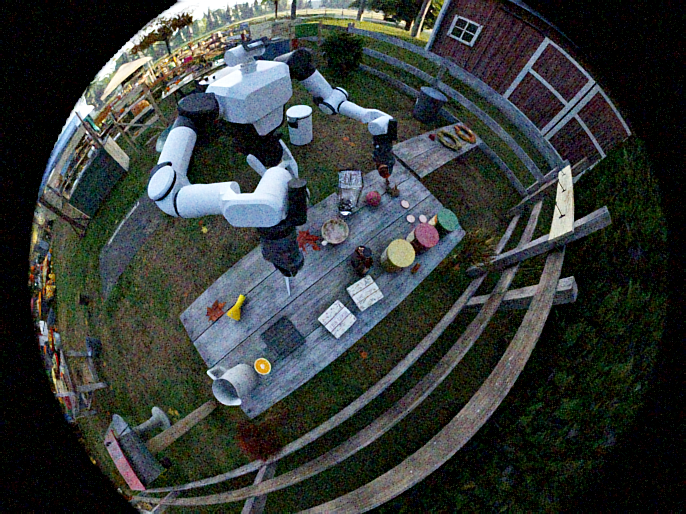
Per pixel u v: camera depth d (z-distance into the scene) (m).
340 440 1.280
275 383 0.717
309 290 0.824
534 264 1.950
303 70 0.430
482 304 1.261
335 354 0.778
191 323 0.715
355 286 0.816
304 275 0.835
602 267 0.609
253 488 0.629
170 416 1.039
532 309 0.695
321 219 0.901
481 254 1.153
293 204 0.337
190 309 0.729
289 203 0.342
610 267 0.536
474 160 2.177
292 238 0.408
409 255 0.772
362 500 0.379
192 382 1.207
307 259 0.852
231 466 0.982
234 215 0.292
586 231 0.500
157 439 0.404
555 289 0.624
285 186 0.329
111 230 1.317
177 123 0.255
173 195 0.263
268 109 0.451
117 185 1.456
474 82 1.413
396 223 0.943
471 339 0.977
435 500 0.457
